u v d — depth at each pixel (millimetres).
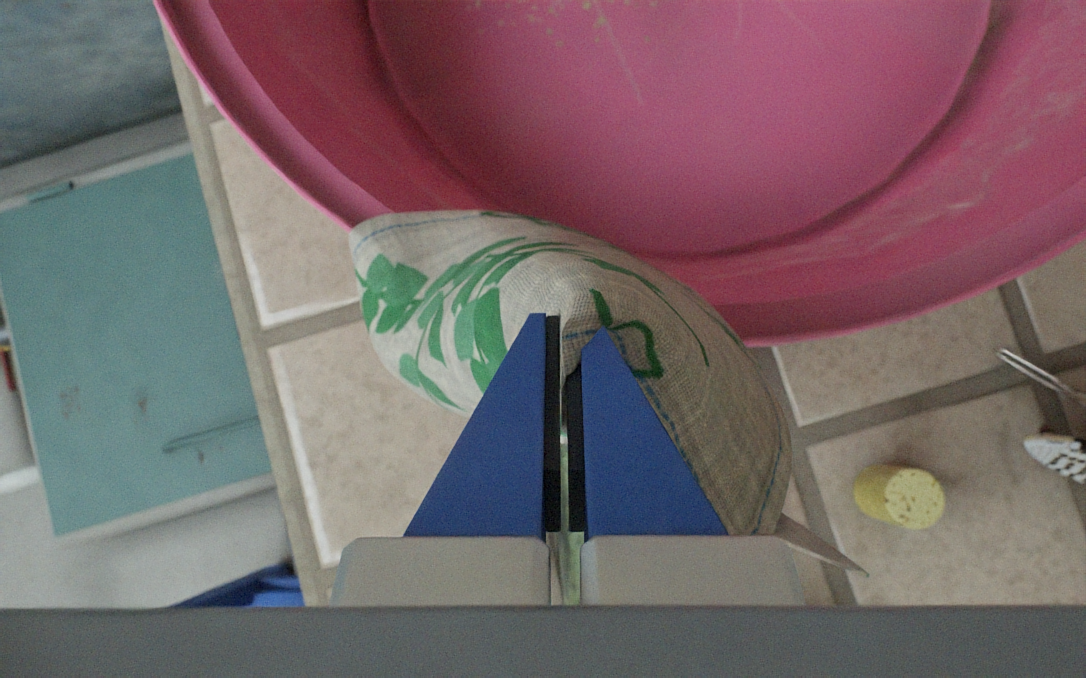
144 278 1191
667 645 66
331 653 66
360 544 89
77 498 1162
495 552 88
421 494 409
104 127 1343
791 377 406
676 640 66
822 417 404
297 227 426
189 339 1178
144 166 1214
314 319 423
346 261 423
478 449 106
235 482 1154
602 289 136
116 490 1161
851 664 65
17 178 1371
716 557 87
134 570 1294
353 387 416
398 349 244
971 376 404
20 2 1009
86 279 1195
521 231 263
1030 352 404
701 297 275
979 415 400
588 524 95
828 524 400
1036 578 391
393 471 411
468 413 229
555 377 121
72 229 1203
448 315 202
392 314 264
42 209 1209
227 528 1294
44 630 68
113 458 1166
